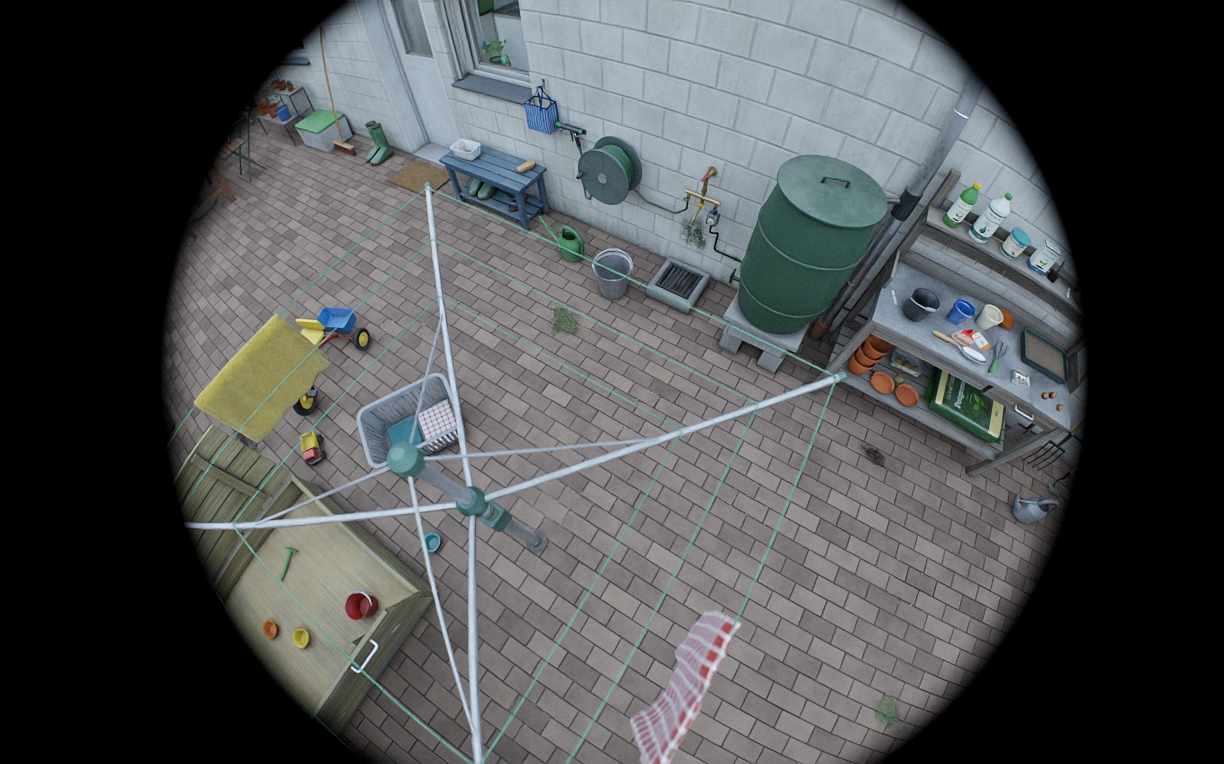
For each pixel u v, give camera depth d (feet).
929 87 4.993
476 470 8.130
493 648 6.604
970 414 7.460
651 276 10.678
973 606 6.787
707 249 9.970
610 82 7.783
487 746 5.836
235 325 9.876
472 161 10.698
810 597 7.030
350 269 10.783
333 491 3.069
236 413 3.785
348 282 10.550
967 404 7.568
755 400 8.963
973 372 6.124
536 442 8.433
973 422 7.388
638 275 10.692
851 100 5.802
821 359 9.492
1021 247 5.298
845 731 5.896
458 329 9.811
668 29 6.394
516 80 9.512
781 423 8.695
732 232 9.169
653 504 7.851
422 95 11.959
